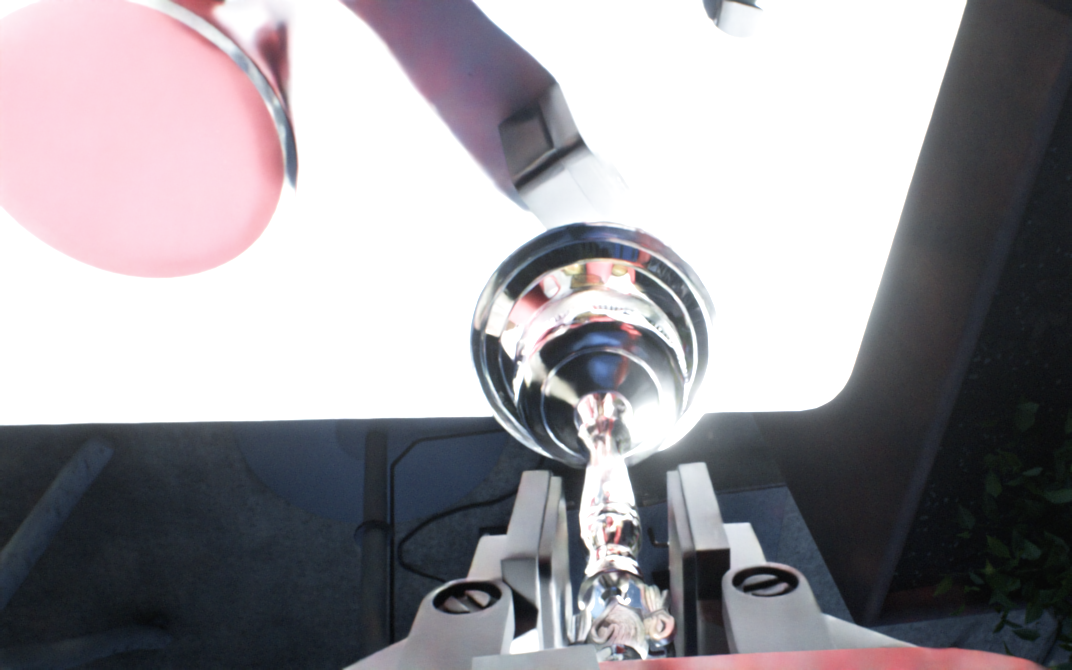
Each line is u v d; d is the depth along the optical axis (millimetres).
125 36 224
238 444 1634
